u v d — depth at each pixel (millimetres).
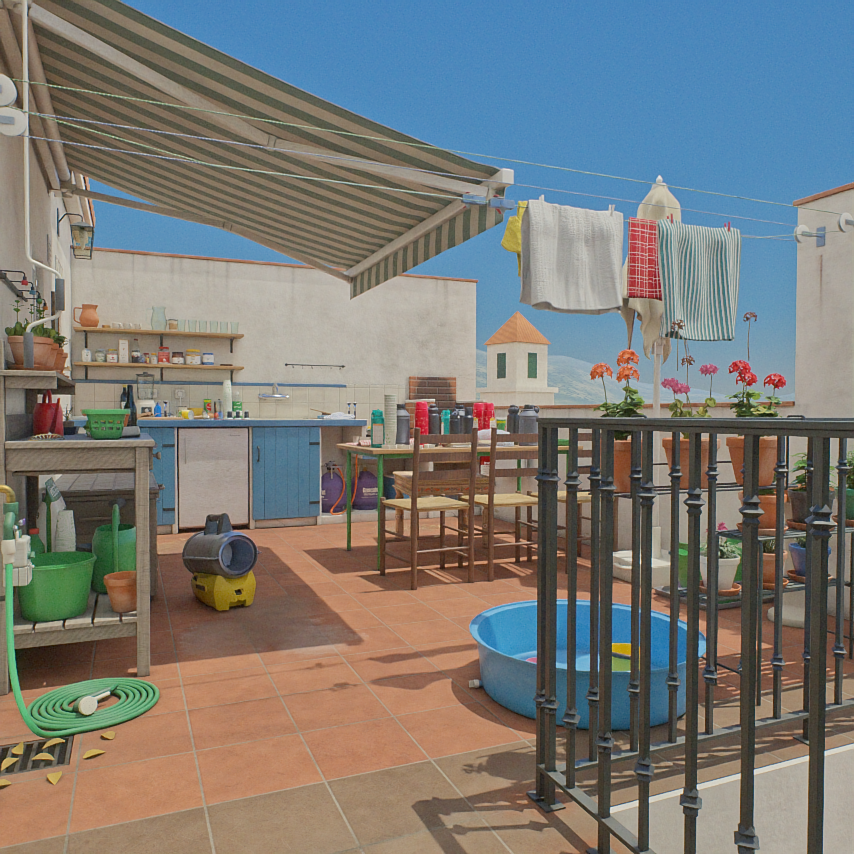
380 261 4407
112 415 2512
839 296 3303
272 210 4038
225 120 2809
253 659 2730
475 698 2363
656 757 1961
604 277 2588
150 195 4336
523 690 2200
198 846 1553
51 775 1841
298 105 2747
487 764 1919
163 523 5483
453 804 1723
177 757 1953
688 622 1277
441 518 4302
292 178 3494
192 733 2100
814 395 3427
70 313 5716
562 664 2671
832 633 2823
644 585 1386
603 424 1496
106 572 2855
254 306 6338
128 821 1647
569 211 2557
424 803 1727
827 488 1032
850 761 2022
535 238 2469
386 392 6835
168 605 3490
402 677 2549
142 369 5987
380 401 6813
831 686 2476
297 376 6505
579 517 4688
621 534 4782
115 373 5907
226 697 2366
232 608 3440
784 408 3585
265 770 1884
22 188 3165
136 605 2614
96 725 2117
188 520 5571
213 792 1774
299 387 6503
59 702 2282
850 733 2112
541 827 1628
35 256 3795
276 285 6409
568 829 1621
